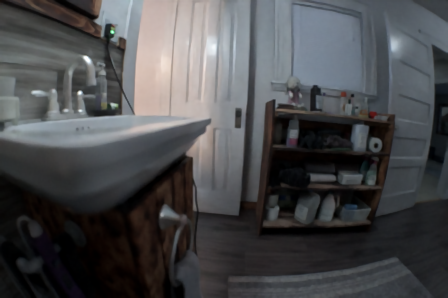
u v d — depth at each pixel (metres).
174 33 1.355
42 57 0.330
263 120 1.524
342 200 1.568
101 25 0.539
